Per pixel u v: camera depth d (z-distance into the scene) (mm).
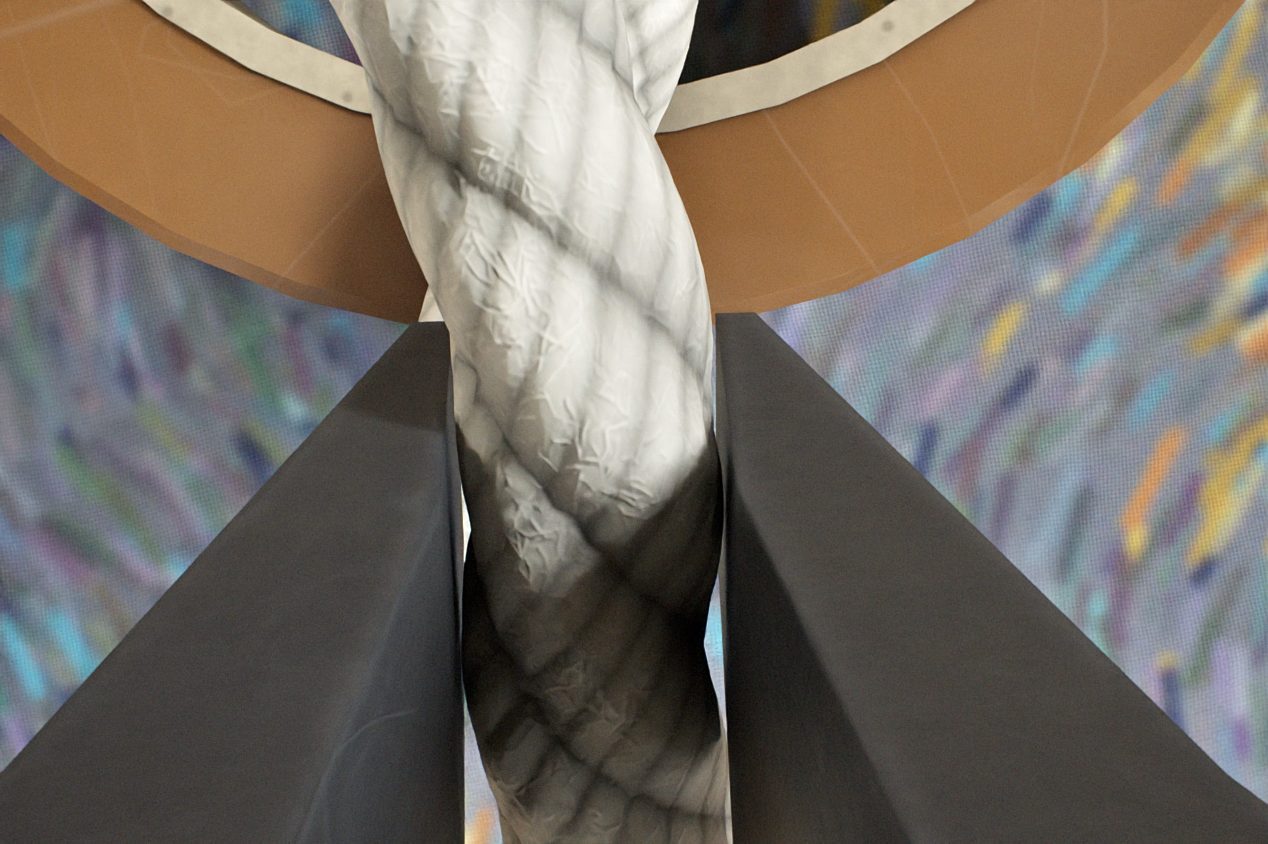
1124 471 241
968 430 240
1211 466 240
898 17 190
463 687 125
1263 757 242
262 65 190
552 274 111
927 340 240
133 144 191
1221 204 239
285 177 191
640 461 113
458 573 124
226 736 95
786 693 106
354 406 117
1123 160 239
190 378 240
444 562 112
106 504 241
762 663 109
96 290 240
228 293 240
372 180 191
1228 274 240
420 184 112
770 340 122
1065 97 191
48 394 240
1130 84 191
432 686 111
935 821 90
